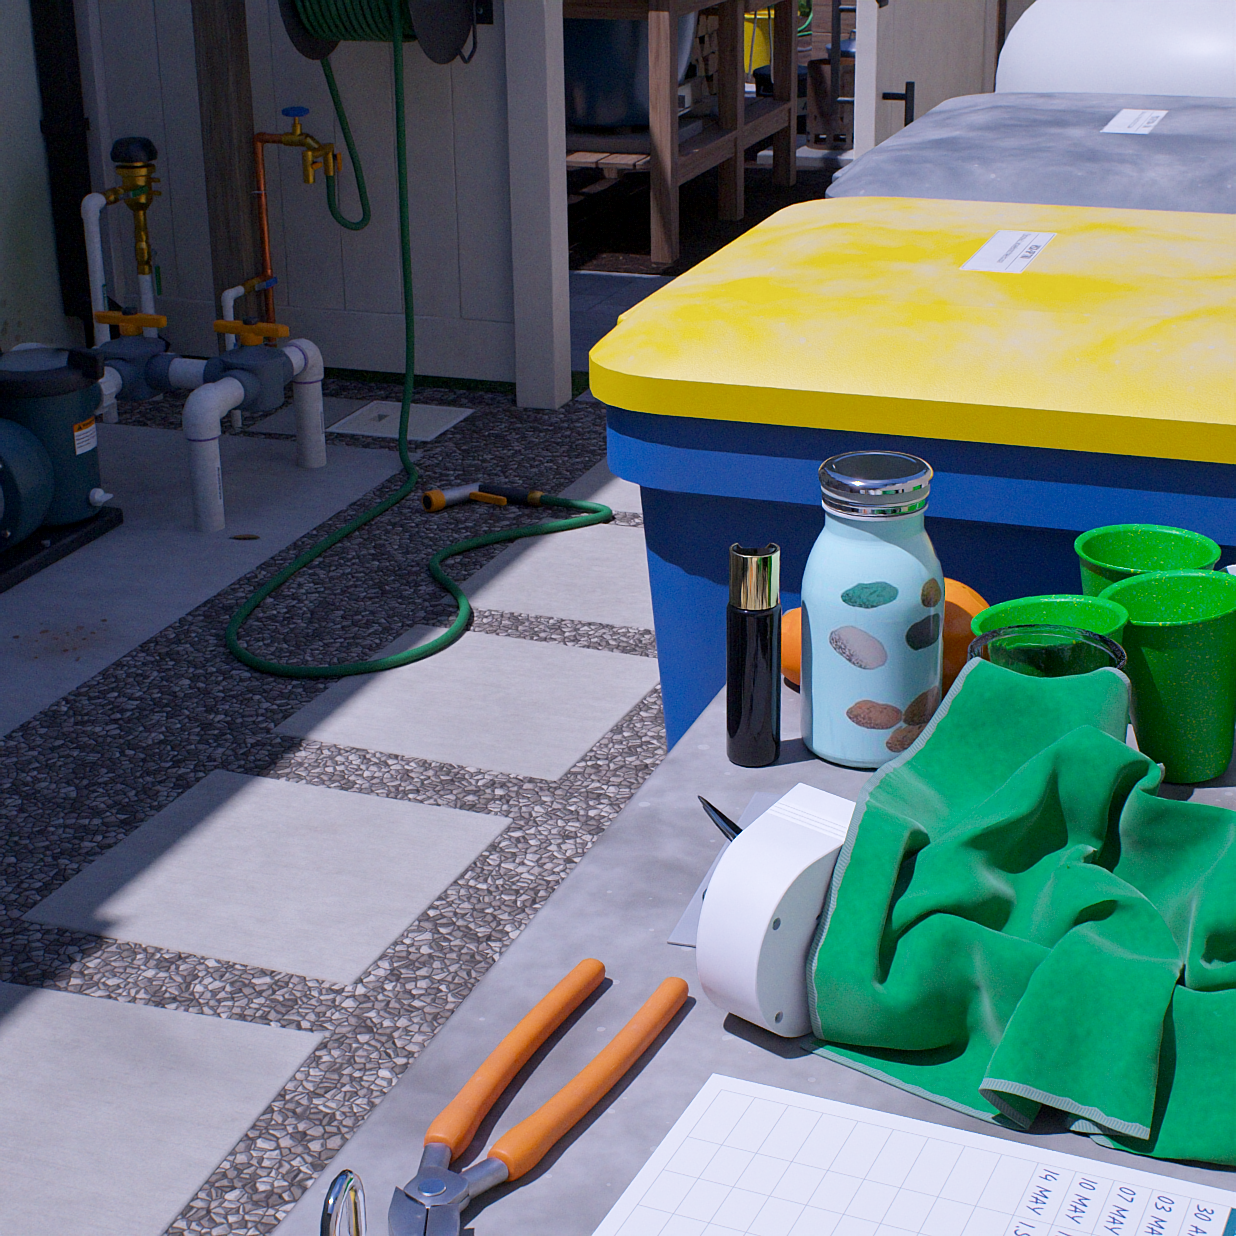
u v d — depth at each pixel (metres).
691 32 6.836
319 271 5.437
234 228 5.220
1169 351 1.628
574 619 4.054
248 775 3.460
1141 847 1.059
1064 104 2.622
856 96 3.802
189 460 4.499
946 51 4.281
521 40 5.022
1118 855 1.073
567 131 6.961
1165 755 1.292
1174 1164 0.960
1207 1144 0.952
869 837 1.049
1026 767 1.067
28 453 4.247
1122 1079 0.965
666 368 1.720
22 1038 2.770
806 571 1.318
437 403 5.376
